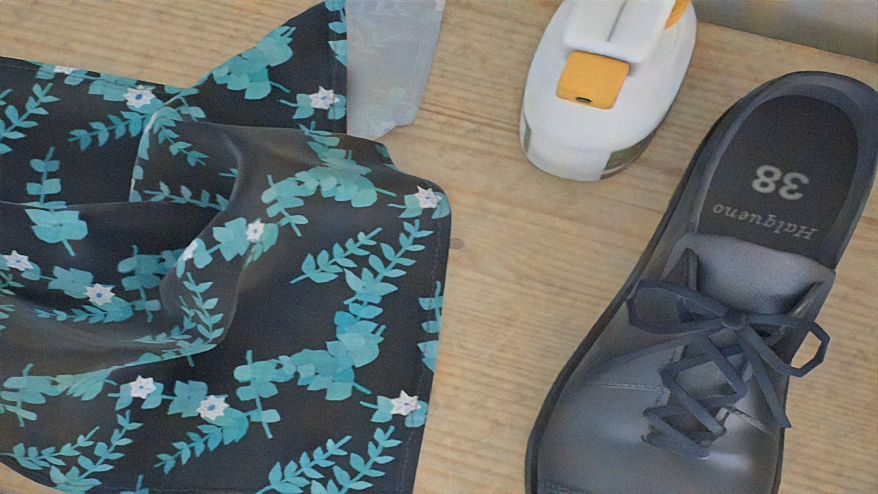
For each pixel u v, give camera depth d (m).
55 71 0.651
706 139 0.617
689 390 0.573
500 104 0.647
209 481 0.605
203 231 0.588
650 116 0.553
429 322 0.629
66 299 0.630
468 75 0.650
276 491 0.613
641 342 0.574
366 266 0.632
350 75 0.649
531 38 0.652
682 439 0.572
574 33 0.419
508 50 0.651
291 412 0.622
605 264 0.634
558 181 0.641
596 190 0.640
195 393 0.620
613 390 0.582
